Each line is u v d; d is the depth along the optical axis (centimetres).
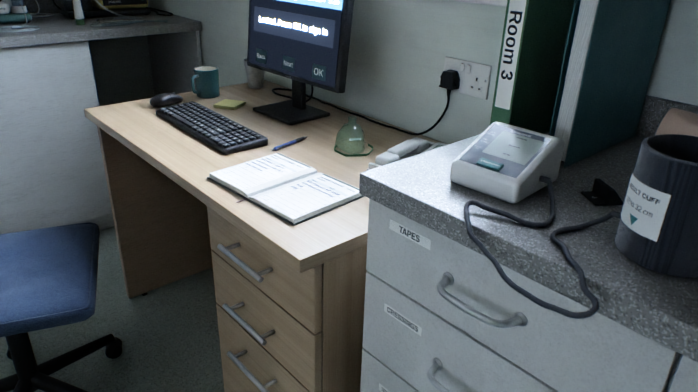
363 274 109.2
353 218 109.7
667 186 61.0
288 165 130.5
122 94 288.2
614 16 87.4
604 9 84.4
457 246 80.8
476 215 77.1
